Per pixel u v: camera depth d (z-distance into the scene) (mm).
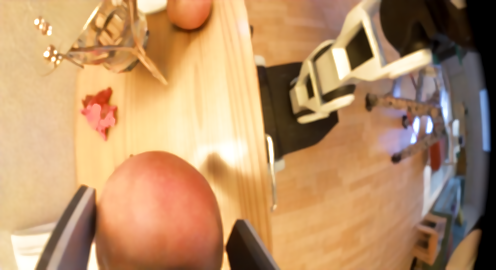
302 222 1120
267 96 956
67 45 69
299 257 1112
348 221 1111
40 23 67
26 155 138
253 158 275
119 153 279
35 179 158
